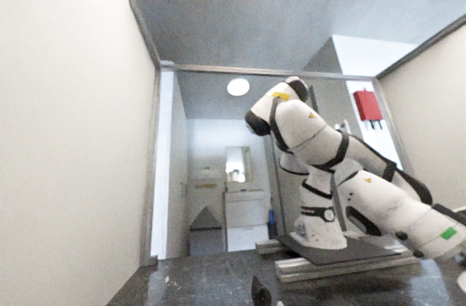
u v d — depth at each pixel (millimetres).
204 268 548
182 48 1535
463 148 704
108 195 409
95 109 366
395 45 1587
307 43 1558
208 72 892
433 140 796
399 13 1329
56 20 272
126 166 506
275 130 424
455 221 259
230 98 2412
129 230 518
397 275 443
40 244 238
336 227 568
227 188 2657
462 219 258
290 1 1198
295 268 451
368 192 327
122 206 477
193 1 1164
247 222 2421
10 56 206
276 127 418
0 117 194
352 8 1270
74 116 306
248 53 1634
